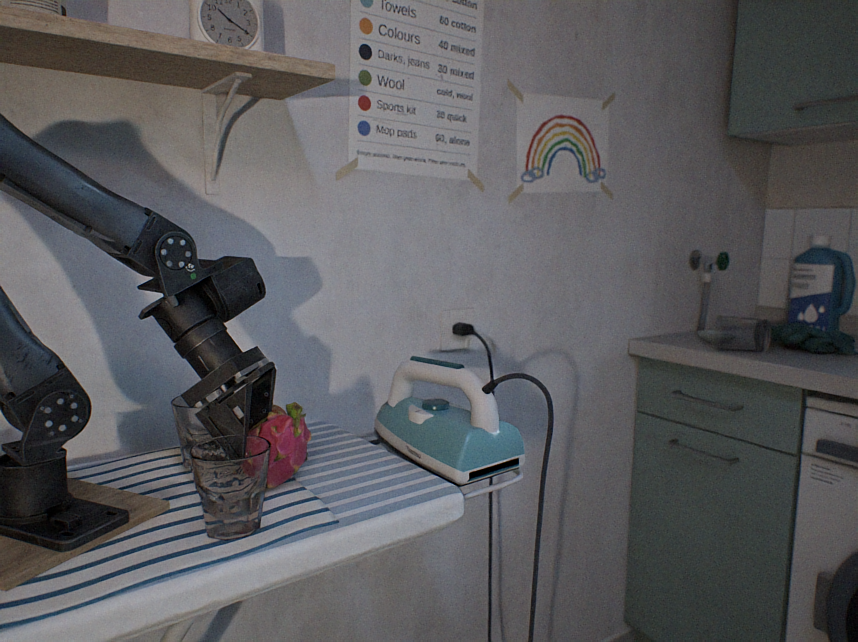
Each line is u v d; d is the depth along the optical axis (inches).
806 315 68.53
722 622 63.12
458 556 57.73
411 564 54.77
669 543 67.29
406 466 34.06
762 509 59.04
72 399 25.77
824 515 54.78
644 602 70.42
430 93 50.01
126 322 39.67
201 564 23.97
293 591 48.61
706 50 69.14
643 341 66.17
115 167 38.30
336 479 32.21
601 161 61.91
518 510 61.41
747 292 79.77
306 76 36.31
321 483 31.69
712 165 72.36
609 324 65.68
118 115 38.07
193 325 29.47
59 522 25.15
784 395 56.69
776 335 61.86
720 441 61.84
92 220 26.08
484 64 52.73
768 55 65.47
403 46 48.17
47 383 25.45
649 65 64.26
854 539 53.07
